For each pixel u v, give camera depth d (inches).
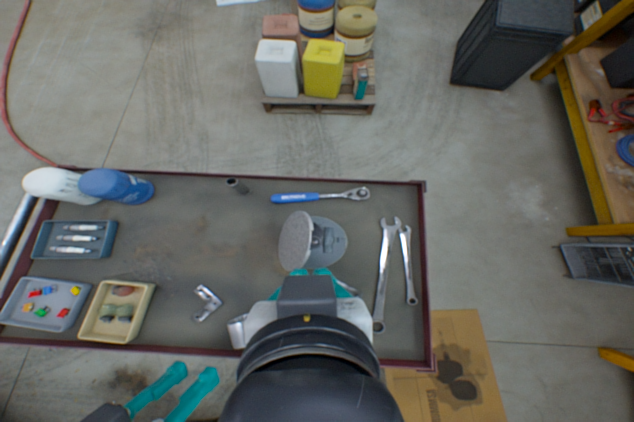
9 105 58.11
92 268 15.31
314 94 51.68
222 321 14.32
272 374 2.91
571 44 50.00
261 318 4.57
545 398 39.36
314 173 52.09
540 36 43.57
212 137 55.03
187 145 54.42
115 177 13.93
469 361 40.91
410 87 59.14
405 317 14.33
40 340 13.90
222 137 55.02
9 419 38.88
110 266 15.34
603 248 40.50
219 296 14.75
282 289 4.62
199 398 8.61
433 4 68.16
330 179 16.44
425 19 66.34
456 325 42.62
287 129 55.58
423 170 52.17
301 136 54.98
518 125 55.58
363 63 52.68
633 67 44.52
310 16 52.20
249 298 14.71
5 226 48.81
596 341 41.87
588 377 40.23
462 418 38.47
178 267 15.30
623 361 37.93
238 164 52.86
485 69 53.23
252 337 4.11
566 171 51.92
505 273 45.46
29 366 41.16
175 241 15.80
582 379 40.15
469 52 53.01
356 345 3.76
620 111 45.78
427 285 14.18
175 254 15.56
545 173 51.80
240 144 54.42
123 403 39.46
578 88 48.25
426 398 39.32
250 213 16.38
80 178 13.64
